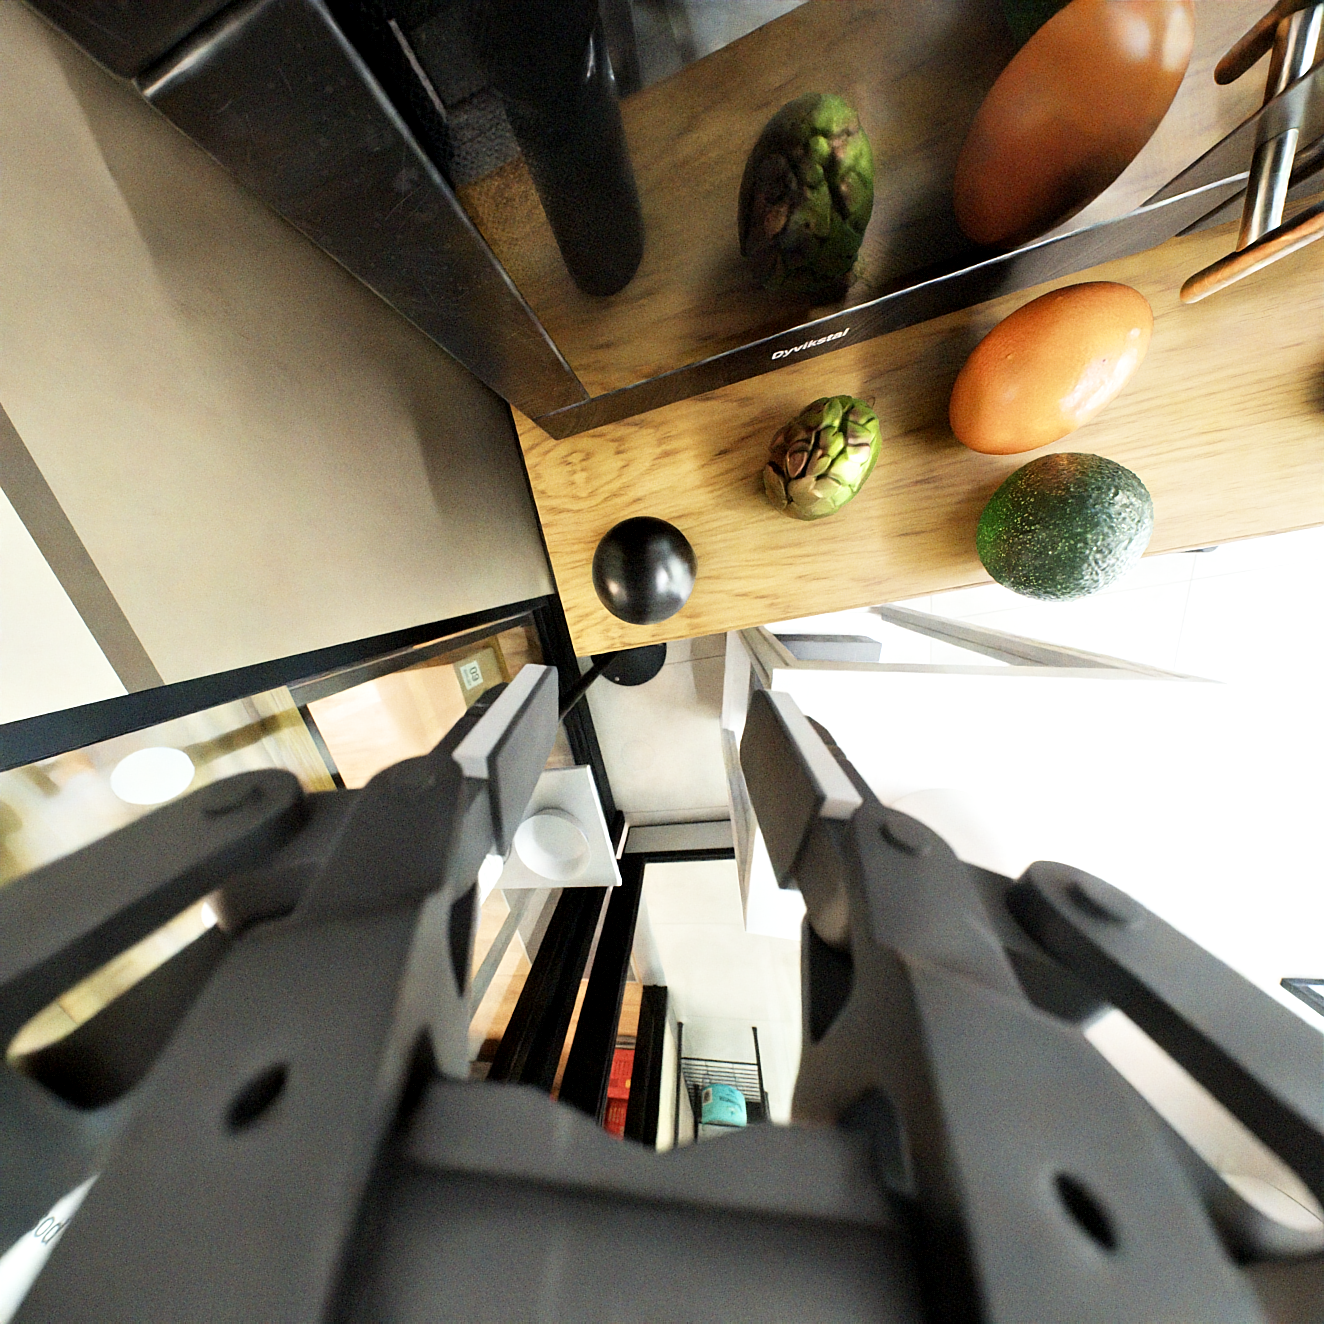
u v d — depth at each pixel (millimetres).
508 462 991
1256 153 150
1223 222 195
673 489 298
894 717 431
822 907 52
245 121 80
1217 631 982
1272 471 234
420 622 602
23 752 262
